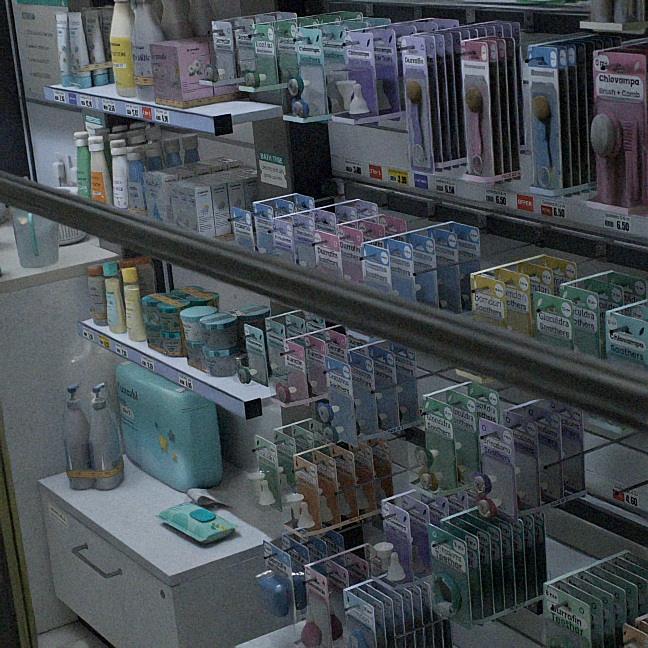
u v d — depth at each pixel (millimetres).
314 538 3027
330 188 2940
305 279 909
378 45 2378
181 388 3485
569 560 2631
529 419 2282
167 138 3296
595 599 2206
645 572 2277
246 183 3084
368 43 2327
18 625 1559
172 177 3149
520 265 2284
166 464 3559
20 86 4279
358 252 2576
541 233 2431
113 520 3431
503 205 2552
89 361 3722
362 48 2504
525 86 2441
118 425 3801
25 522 3716
